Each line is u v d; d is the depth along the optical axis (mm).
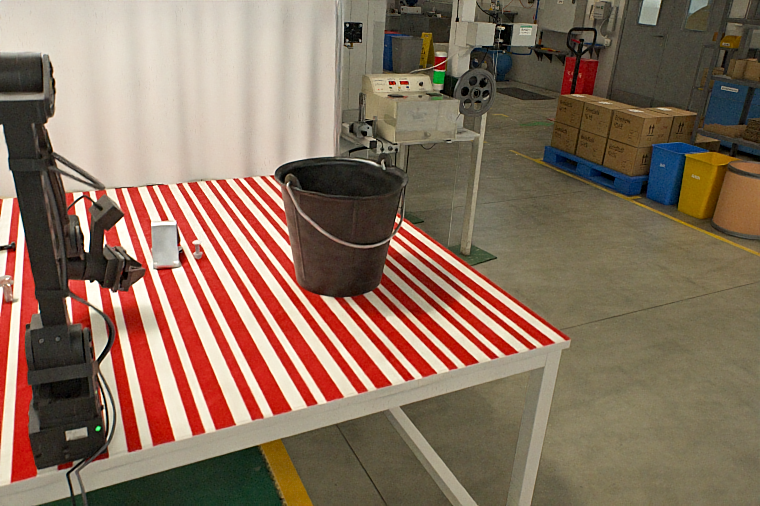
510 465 2230
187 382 1128
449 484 1833
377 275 1481
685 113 5268
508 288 3513
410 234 1828
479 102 3344
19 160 793
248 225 1826
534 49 10037
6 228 1713
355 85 3812
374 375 1178
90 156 1994
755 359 2966
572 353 2929
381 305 1428
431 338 1309
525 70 10539
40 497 933
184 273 1522
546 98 9350
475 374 1258
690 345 3051
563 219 4592
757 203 4312
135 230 1748
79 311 1333
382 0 5361
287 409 1073
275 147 2248
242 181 2195
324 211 1331
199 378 1140
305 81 2211
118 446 970
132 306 1364
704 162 4617
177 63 2003
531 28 3203
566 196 5094
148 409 1054
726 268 3930
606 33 8882
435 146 6368
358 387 1141
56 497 945
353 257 1396
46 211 835
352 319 1363
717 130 5002
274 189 2134
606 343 3027
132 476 991
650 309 3373
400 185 1454
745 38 6686
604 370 2813
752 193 4303
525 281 3607
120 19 1881
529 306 3331
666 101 8146
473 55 3400
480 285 1548
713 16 7408
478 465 2221
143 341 1241
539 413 1405
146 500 1992
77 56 1872
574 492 2127
